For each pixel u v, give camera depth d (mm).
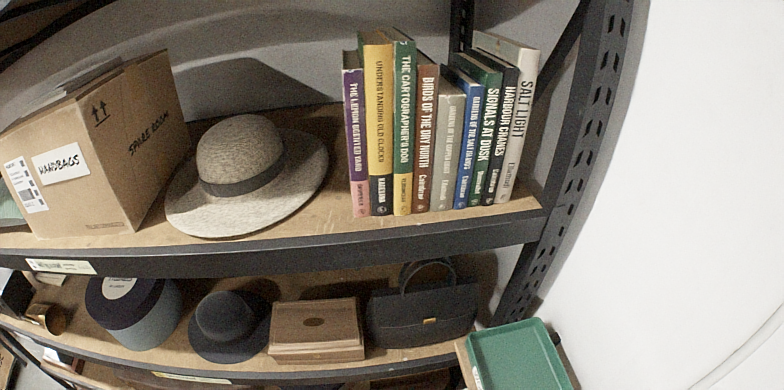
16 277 608
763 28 109
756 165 163
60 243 377
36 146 278
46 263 352
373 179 428
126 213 402
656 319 319
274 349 668
